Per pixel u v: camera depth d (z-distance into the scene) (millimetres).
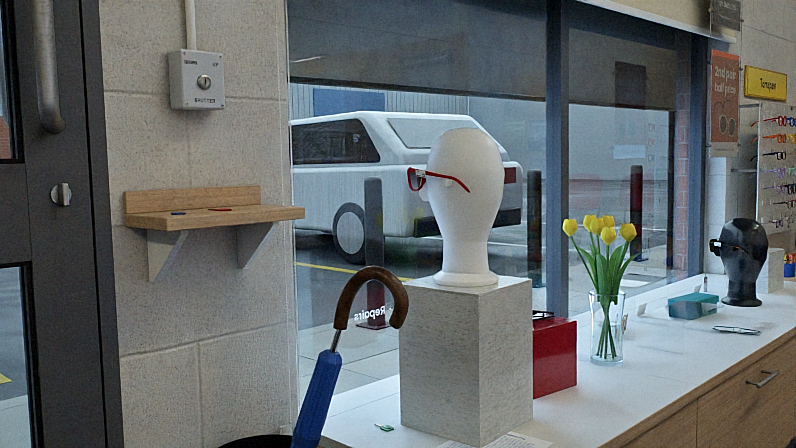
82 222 1145
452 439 1387
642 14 2453
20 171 1076
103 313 1176
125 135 1189
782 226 3185
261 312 1403
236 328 1363
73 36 1121
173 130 1250
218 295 1331
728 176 3170
